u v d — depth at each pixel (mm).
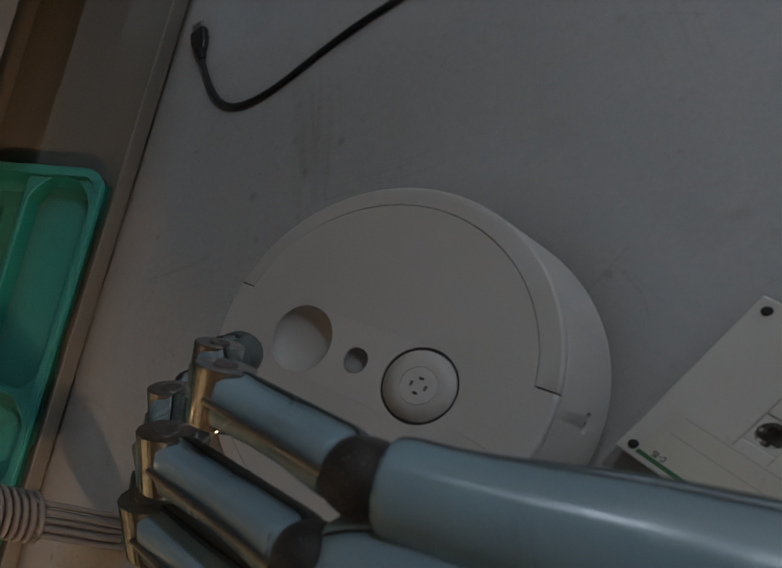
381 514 140
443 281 299
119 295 521
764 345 247
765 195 265
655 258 285
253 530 167
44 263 556
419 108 379
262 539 164
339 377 324
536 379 264
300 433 159
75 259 514
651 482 122
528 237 292
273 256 368
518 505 126
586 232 306
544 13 342
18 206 587
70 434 523
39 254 561
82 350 537
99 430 501
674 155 289
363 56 413
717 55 287
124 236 533
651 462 263
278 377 348
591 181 309
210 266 461
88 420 512
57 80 595
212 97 499
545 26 340
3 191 601
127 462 474
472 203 298
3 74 617
